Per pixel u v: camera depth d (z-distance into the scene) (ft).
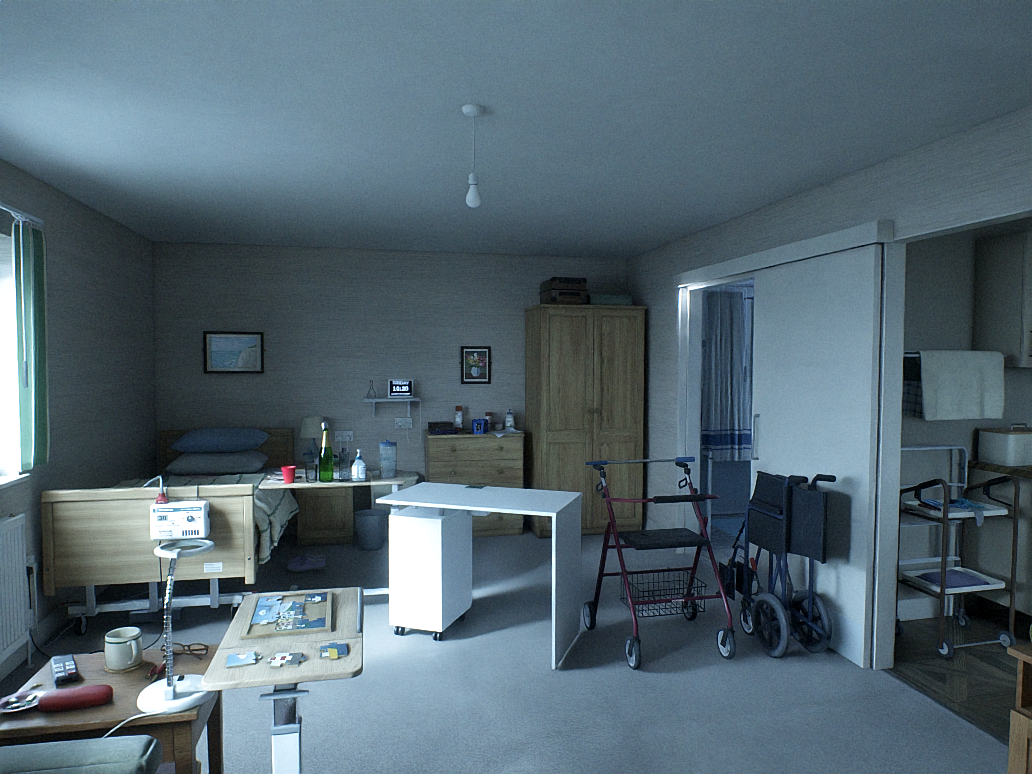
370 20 6.161
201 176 11.472
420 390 19.573
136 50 6.741
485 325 19.914
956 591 11.189
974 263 12.786
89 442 13.693
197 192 12.583
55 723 5.213
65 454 12.587
